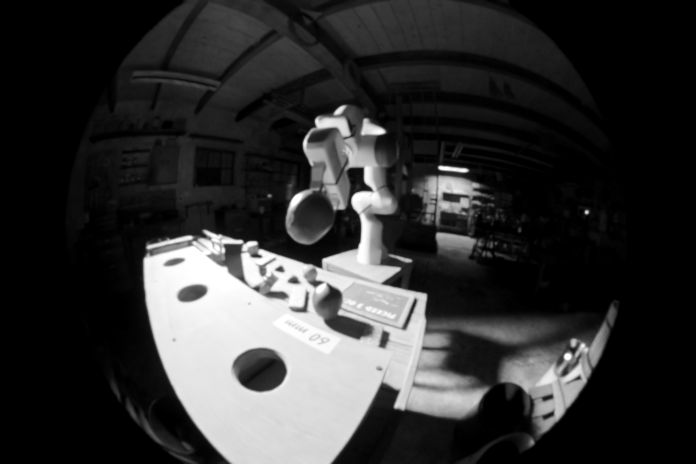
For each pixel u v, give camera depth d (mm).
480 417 272
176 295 203
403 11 494
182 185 1850
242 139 2668
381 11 542
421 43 864
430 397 668
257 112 2516
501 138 2340
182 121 1389
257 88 1731
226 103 1911
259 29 646
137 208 1167
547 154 1806
